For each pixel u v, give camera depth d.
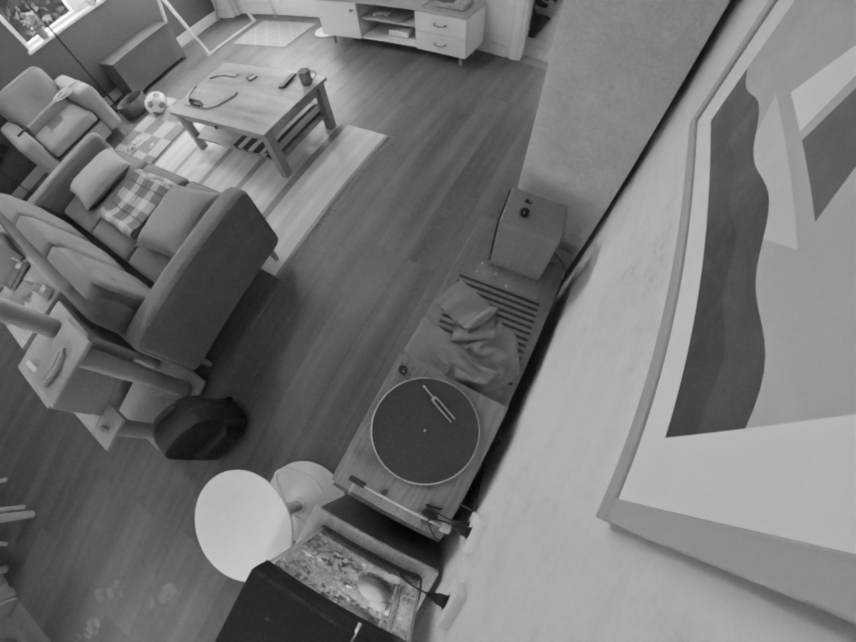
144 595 1.289
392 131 2.281
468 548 0.696
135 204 1.588
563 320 1.104
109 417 1.196
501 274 1.205
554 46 0.646
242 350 1.763
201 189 1.624
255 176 2.170
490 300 1.171
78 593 1.255
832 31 0.153
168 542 1.400
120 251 1.513
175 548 1.392
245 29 3.057
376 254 1.941
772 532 0.106
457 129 2.280
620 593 0.201
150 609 1.265
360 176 2.139
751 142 0.246
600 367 0.534
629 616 0.177
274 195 2.102
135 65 2.471
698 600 0.136
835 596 0.067
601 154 0.856
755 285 0.192
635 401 0.355
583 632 0.208
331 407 1.667
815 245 0.142
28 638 1.132
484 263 1.219
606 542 0.261
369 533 0.894
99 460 1.528
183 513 1.460
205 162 2.255
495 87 2.466
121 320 1.149
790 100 0.193
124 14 2.343
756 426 0.146
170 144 2.378
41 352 1.013
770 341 0.160
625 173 0.867
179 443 1.231
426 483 0.897
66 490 1.453
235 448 1.589
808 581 0.078
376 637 0.455
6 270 1.206
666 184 0.540
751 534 0.112
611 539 0.256
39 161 1.879
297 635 0.433
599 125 0.779
